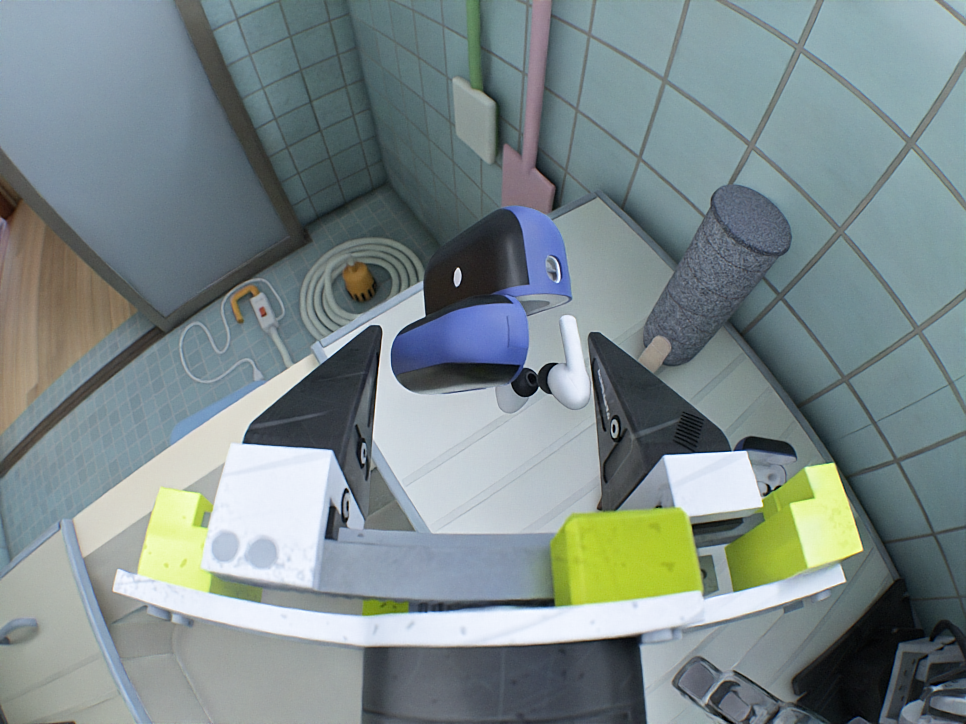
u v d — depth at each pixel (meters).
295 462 0.080
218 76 0.681
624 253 0.437
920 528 0.259
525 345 0.109
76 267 1.289
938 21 0.087
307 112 0.962
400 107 0.881
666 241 0.448
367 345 0.130
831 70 0.181
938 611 0.237
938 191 0.156
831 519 0.071
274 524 0.072
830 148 0.220
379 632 0.061
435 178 0.955
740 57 0.239
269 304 1.149
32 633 0.264
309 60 0.840
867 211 0.219
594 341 0.139
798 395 0.374
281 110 0.911
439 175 0.924
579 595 0.060
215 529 0.070
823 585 0.069
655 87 0.332
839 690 0.237
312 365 0.411
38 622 0.271
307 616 0.065
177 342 1.129
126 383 1.079
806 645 0.272
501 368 0.109
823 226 0.263
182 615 0.072
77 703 0.239
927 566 0.253
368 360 0.123
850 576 0.294
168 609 0.065
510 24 0.432
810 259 0.291
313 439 0.095
